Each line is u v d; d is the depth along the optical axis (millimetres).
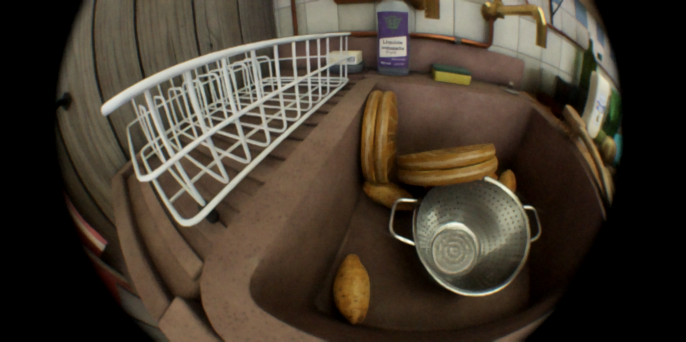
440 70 350
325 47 502
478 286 107
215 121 300
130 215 79
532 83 295
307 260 144
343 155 213
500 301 83
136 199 114
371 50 459
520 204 151
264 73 529
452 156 188
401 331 106
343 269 191
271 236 98
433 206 246
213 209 113
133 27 127
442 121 360
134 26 129
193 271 68
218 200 110
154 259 62
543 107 224
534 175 198
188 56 278
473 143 350
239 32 399
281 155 195
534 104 240
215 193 143
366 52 467
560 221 78
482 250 174
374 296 173
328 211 186
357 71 437
